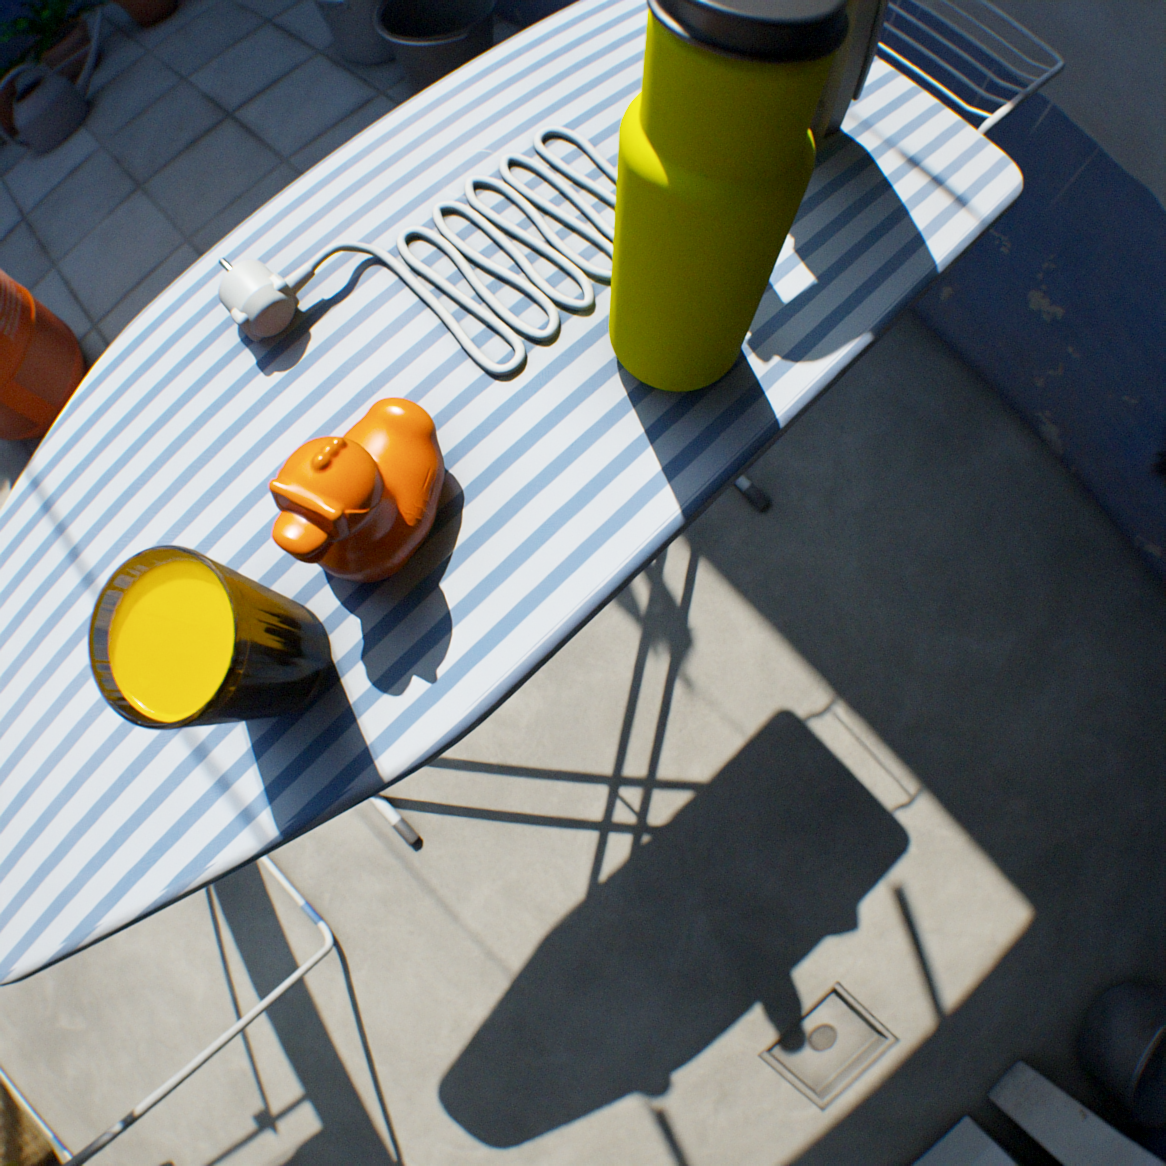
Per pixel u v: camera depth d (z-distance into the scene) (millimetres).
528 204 399
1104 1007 1027
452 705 354
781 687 1199
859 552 1237
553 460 376
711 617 1222
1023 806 1147
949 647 1203
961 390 1291
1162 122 594
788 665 1205
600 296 393
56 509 378
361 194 411
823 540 1242
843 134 415
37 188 1462
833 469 1265
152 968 1122
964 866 1132
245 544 371
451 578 366
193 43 1538
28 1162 925
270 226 409
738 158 201
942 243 398
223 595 261
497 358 387
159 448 383
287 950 1131
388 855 1161
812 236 399
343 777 349
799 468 1266
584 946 1128
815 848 1148
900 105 421
